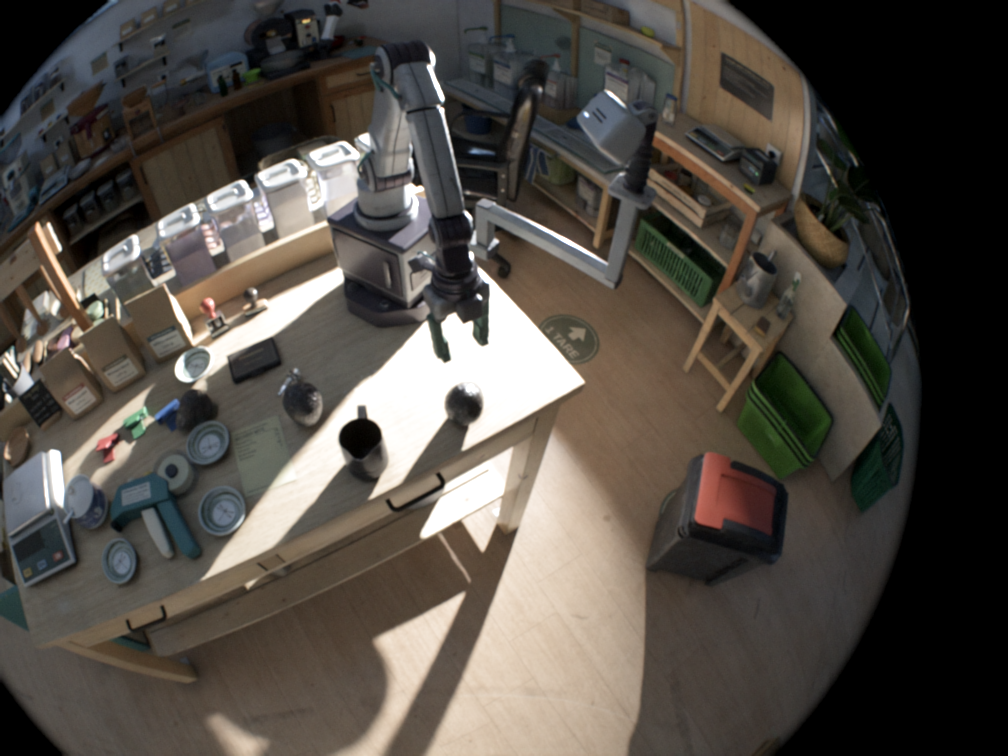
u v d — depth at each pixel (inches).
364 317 42.52
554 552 64.99
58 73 58.16
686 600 58.36
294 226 47.41
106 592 30.04
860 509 58.06
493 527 67.75
